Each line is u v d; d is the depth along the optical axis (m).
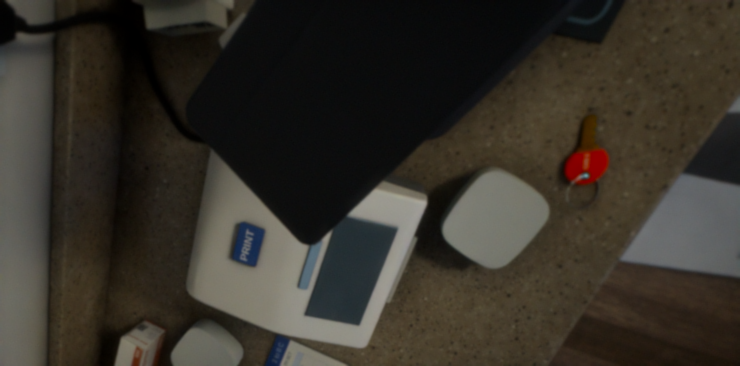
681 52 0.351
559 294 0.441
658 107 0.367
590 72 0.369
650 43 0.354
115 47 0.440
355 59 0.118
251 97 0.129
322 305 0.389
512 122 0.396
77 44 0.394
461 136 0.411
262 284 0.388
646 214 0.397
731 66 0.348
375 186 0.130
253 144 0.135
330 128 0.127
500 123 0.399
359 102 0.122
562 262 0.429
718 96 0.356
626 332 1.255
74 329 0.553
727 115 0.858
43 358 0.551
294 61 0.122
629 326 1.247
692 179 1.075
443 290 0.472
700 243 1.119
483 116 0.401
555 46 0.369
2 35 0.310
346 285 0.381
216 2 0.388
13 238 0.435
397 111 0.120
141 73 0.470
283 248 0.368
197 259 0.406
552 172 0.403
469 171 0.421
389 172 0.127
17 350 0.500
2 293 0.447
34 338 0.521
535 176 0.408
